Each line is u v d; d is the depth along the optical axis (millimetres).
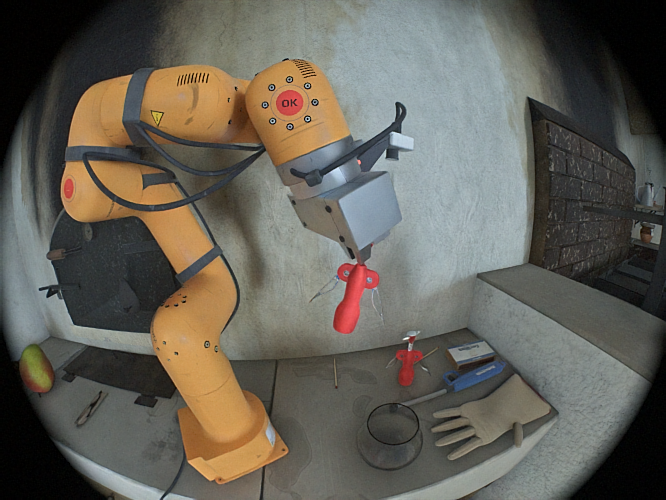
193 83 120
